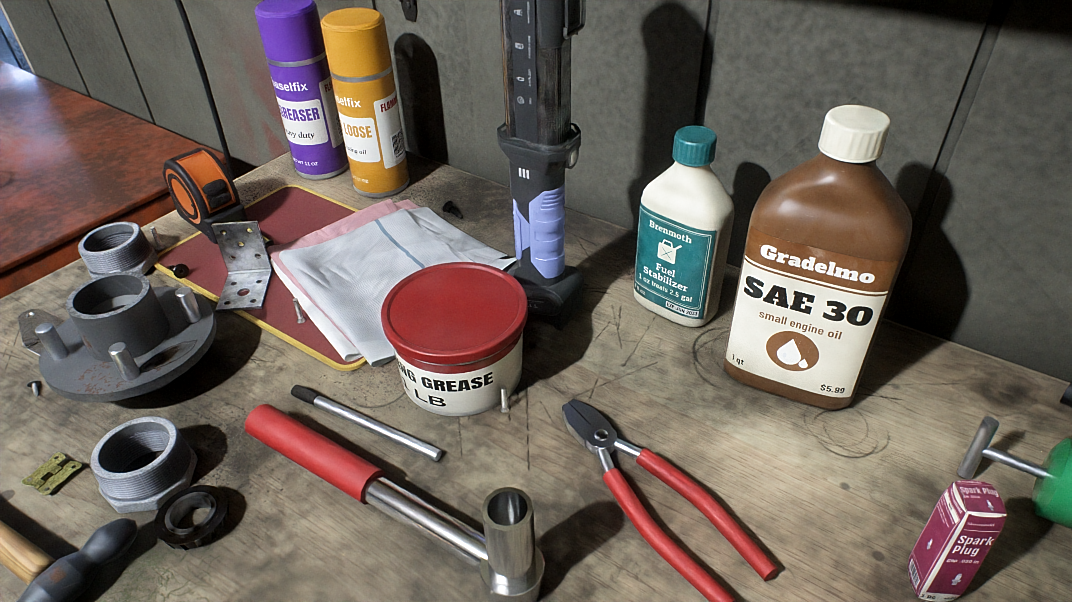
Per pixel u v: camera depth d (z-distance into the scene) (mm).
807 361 569
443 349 552
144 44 1198
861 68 581
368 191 854
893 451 562
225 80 1117
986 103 544
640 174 759
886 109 586
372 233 770
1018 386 610
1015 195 566
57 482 553
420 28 829
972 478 542
